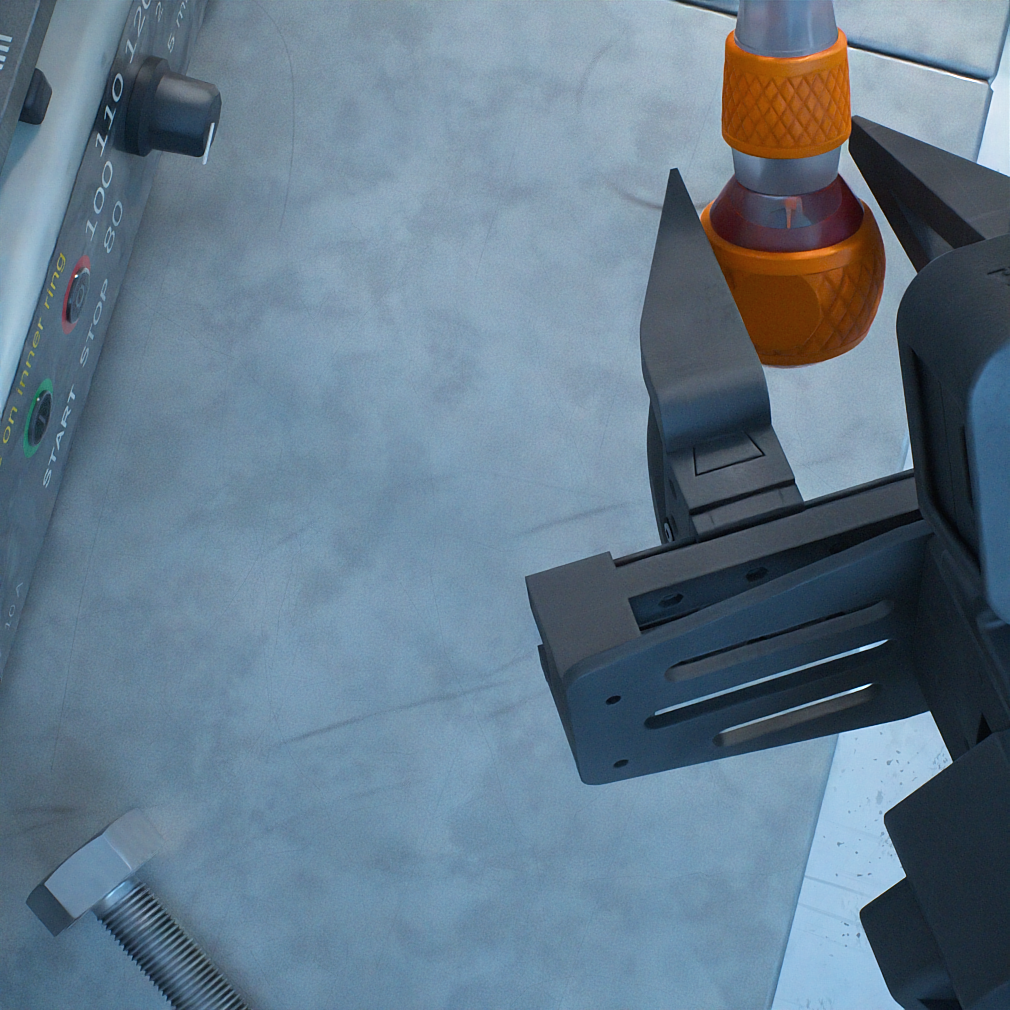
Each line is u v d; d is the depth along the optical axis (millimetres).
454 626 683
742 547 363
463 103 711
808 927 815
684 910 670
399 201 705
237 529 688
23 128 592
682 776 676
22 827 672
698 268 399
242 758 676
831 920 816
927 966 333
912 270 703
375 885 670
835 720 388
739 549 363
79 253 623
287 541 687
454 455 692
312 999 664
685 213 415
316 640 682
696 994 665
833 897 817
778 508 366
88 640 682
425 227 704
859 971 813
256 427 693
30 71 574
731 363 374
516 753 677
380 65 713
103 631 682
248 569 686
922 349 280
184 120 636
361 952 667
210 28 715
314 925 668
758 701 373
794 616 351
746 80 412
